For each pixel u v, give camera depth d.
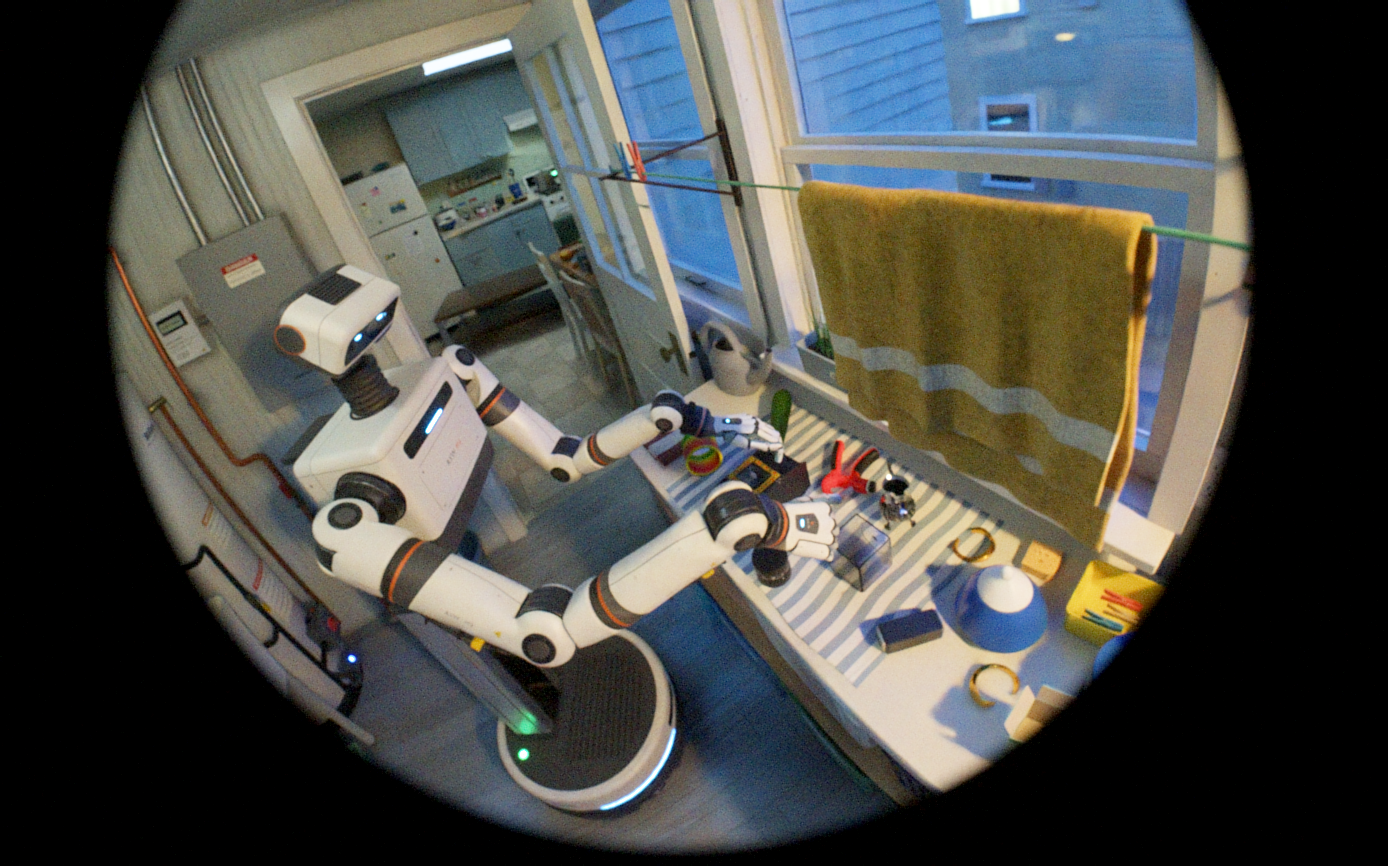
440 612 0.619
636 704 1.264
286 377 1.576
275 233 1.479
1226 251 0.430
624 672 1.357
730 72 1.018
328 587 1.877
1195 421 0.517
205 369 1.522
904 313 0.490
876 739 0.605
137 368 1.389
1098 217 0.302
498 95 4.936
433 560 0.650
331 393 1.760
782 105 1.087
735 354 1.330
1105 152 0.599
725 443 1.217
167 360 1.412
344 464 0.722
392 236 4.343
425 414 0.847
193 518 1.270
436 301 4.657
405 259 4.440
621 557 2.042
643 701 1.268
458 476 0.889
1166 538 0.576
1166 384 0.606
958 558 0.795
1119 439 0.358
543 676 1.334
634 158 0.885
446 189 5.147
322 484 0.738
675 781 1.243
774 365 1.254
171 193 1.371
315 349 0.696
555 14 1.286
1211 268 0.452
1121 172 0.565
